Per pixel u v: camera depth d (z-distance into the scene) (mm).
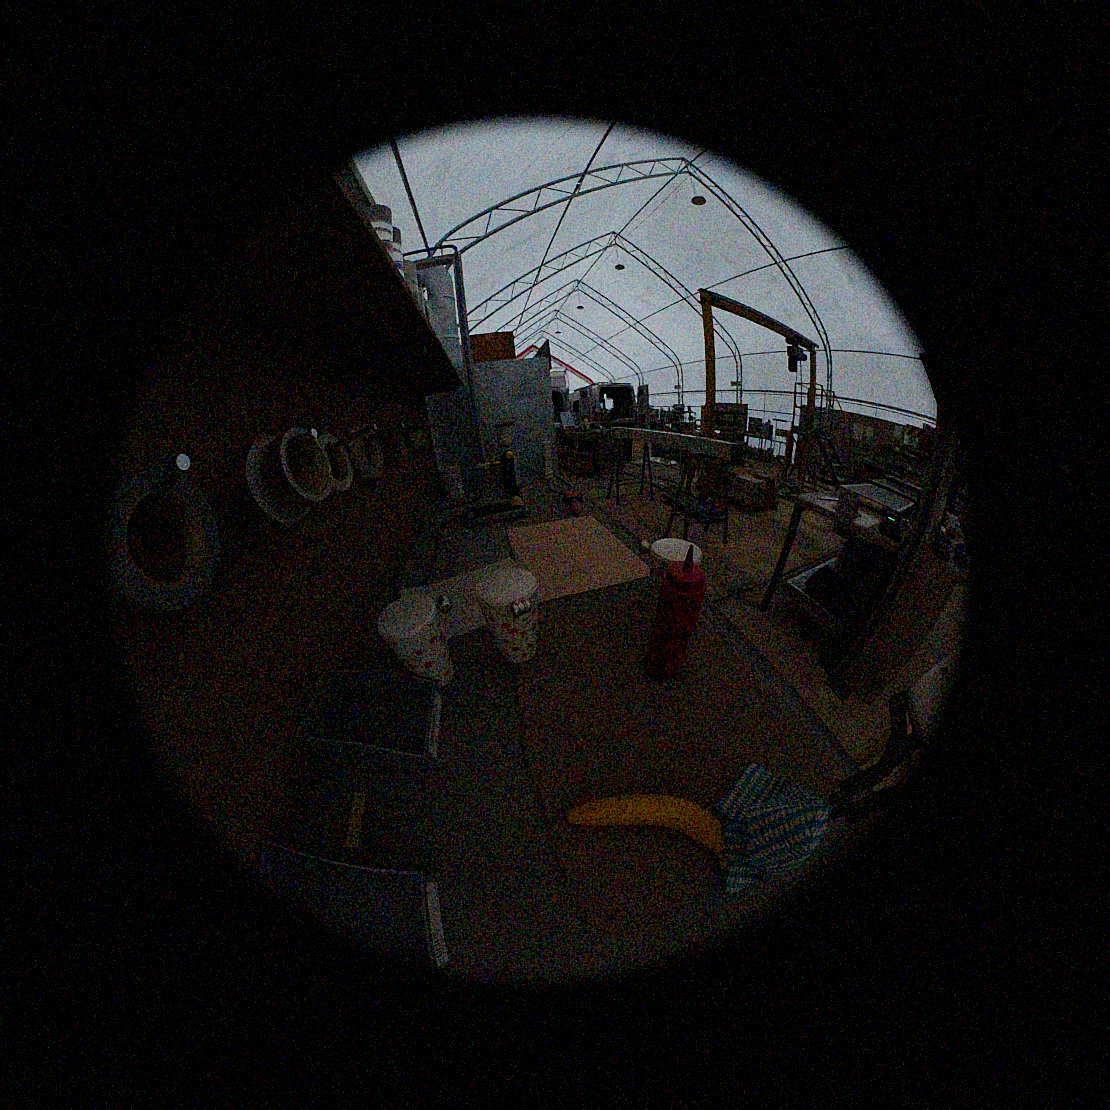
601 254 5321
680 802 170
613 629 444
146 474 59
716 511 2809
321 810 174
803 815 64
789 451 3853
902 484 969
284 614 267
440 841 173
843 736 585
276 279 112
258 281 96
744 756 208
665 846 149
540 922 97
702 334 7116
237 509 188
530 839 179
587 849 163
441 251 2123
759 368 6082
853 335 2307
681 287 5378
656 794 188
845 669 774
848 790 51
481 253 2969
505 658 403
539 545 746
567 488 1271
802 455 3569
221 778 85
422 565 724
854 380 3026
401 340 464
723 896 79
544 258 4069
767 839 73
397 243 255
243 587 202
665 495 3554
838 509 894
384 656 426
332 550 416
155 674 63
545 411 1523
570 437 5173
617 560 634
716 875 102
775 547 2185
